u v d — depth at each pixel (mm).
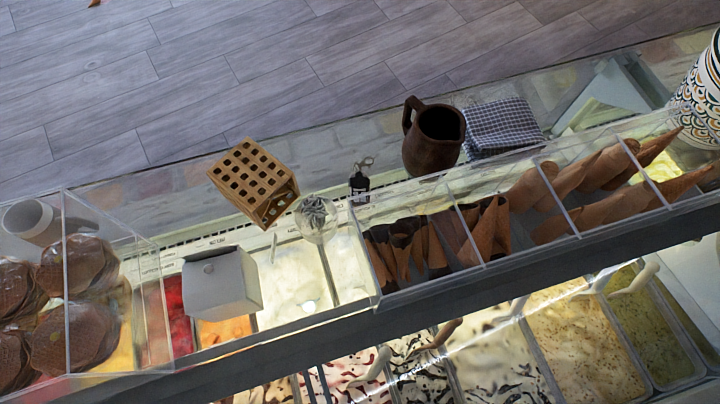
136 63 2587
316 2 2844
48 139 2332
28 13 2772
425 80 2542
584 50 2657
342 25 2748
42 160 2271
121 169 2250
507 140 869
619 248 840
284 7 2820
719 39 806
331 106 2449
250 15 2784
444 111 797
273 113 2424
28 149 2302
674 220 880
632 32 2728
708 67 825
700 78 840
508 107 912
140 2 2830
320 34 2710
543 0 2862
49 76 2535
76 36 2684
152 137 2343
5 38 2670
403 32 2722
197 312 644
